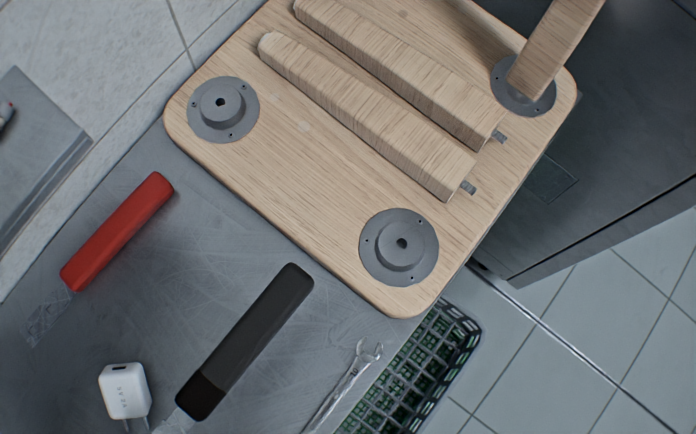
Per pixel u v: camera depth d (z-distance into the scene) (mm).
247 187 486
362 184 490
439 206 487
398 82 492
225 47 522
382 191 489
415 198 488
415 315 479
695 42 450
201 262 493
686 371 1412
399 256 459
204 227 501
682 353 1426
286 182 488
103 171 515
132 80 462
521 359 1416
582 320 1446
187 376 467
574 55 590
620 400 1390
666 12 449
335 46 522
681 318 1452
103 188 507
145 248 494
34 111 309
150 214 492
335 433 1357
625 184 708
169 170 514
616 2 486
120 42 413
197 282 488
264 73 515
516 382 1400
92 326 474
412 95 493
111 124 477
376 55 487
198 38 506
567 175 792
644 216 734
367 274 470
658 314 1454
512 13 606
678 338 1437
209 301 484
